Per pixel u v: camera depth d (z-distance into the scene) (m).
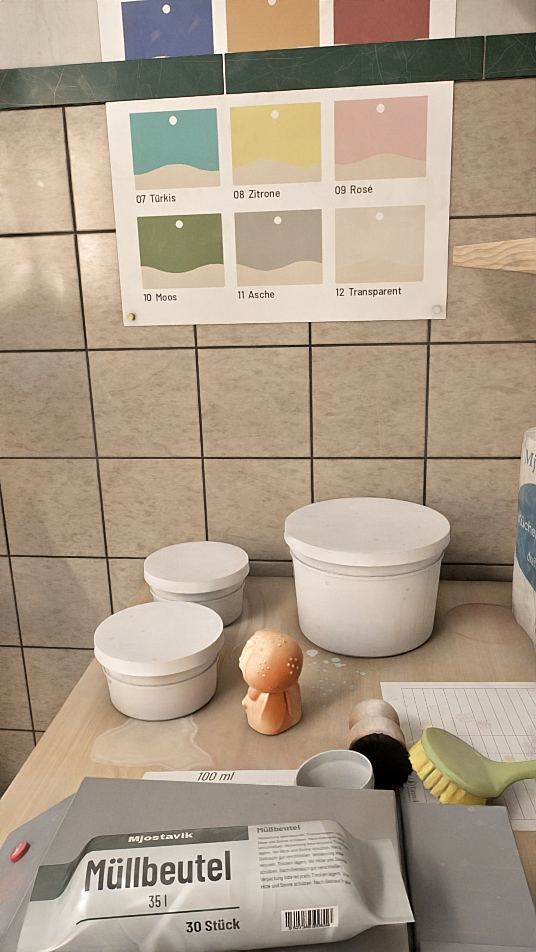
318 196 0.912
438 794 0.571
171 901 0.347
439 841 0.450
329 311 0.949
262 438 1.009
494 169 0.881
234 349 0.979
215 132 0.906
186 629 0.754
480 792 0.567
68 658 1.144
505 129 0.868
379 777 0.613
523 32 0.838
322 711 0.733
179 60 0.887
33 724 1.189
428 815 0.471
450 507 1.003
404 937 0.373
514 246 0.519
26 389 1.030
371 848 0.399
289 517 0.889
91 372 1.012
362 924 0.355
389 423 0.981
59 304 0.991
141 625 0.766
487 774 0.594
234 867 0.356
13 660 1.158
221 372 0.990
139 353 0.996
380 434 0.987
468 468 0.985
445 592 0.981
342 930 0.356
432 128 0.875
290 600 0.974
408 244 0.914
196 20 0.874
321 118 0.887
